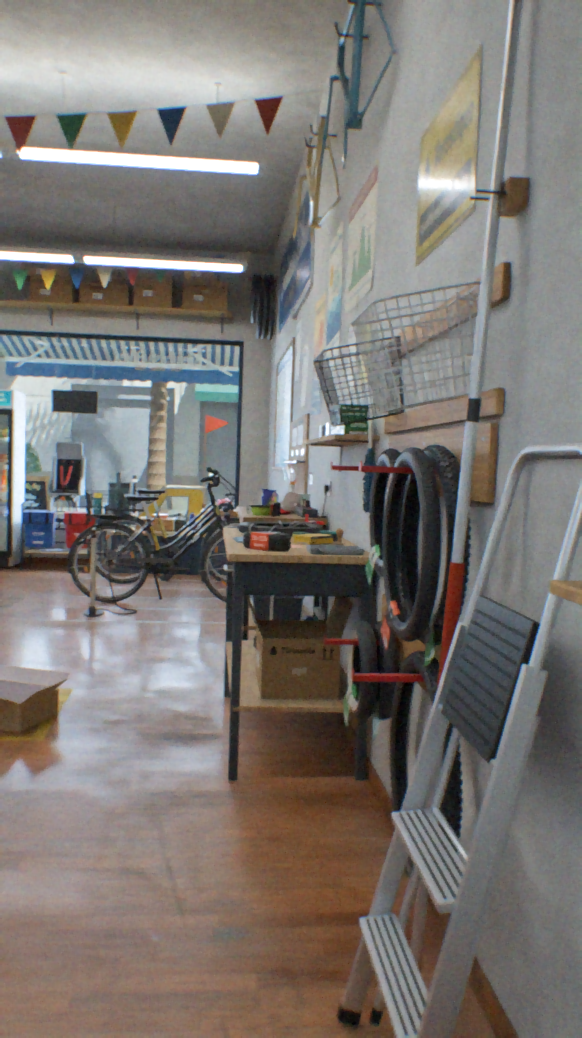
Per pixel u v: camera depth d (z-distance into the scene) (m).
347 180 4.153
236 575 3.074
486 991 1.814
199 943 2.057
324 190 5.043
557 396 1.552
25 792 2.947
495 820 1.357
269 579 3.093
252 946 2.052
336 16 4.349
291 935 2.106
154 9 4.340
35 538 8.580
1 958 1.969
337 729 3.773
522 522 1.708
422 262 2.596
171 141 4.696
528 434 1.689
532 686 1.355
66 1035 1.714
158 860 2.478
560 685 1.504
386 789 2.897
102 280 8.221
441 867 1.491
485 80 2.026
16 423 8.754
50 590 7.447
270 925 2.149
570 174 1.522
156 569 6.933
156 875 2.388
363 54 3.786
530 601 1.654
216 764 3.284
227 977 1.925
